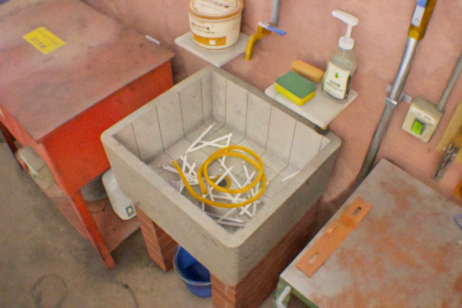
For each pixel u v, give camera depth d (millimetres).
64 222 1944
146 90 1335
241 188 1336
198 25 1115
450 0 748
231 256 1006
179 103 1373
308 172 1117
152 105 1290
